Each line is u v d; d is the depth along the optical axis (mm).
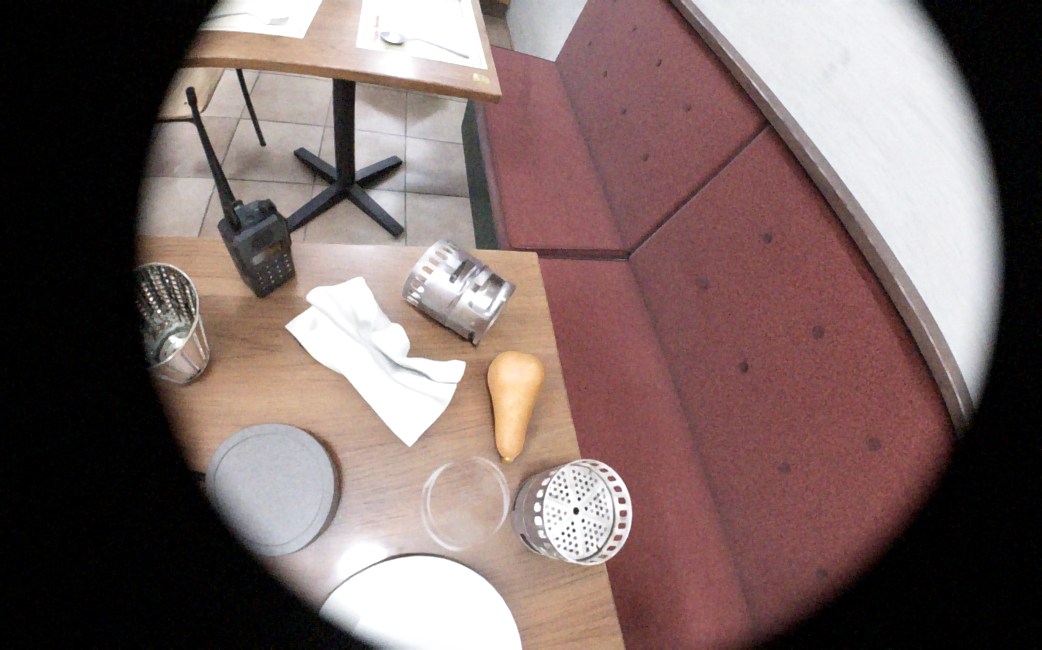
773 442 703
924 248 560
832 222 645
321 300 395
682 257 945
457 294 422
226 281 394
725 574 714
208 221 1094
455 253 444
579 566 385
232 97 1381
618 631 358
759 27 848
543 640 329
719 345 834
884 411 544
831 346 631
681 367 921
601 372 874
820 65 720
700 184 919
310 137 1440
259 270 367
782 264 723
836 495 587
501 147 1170
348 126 1114
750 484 732
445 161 1667
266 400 353
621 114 1198
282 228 362
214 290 383
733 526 750
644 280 1055
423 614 302
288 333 397
